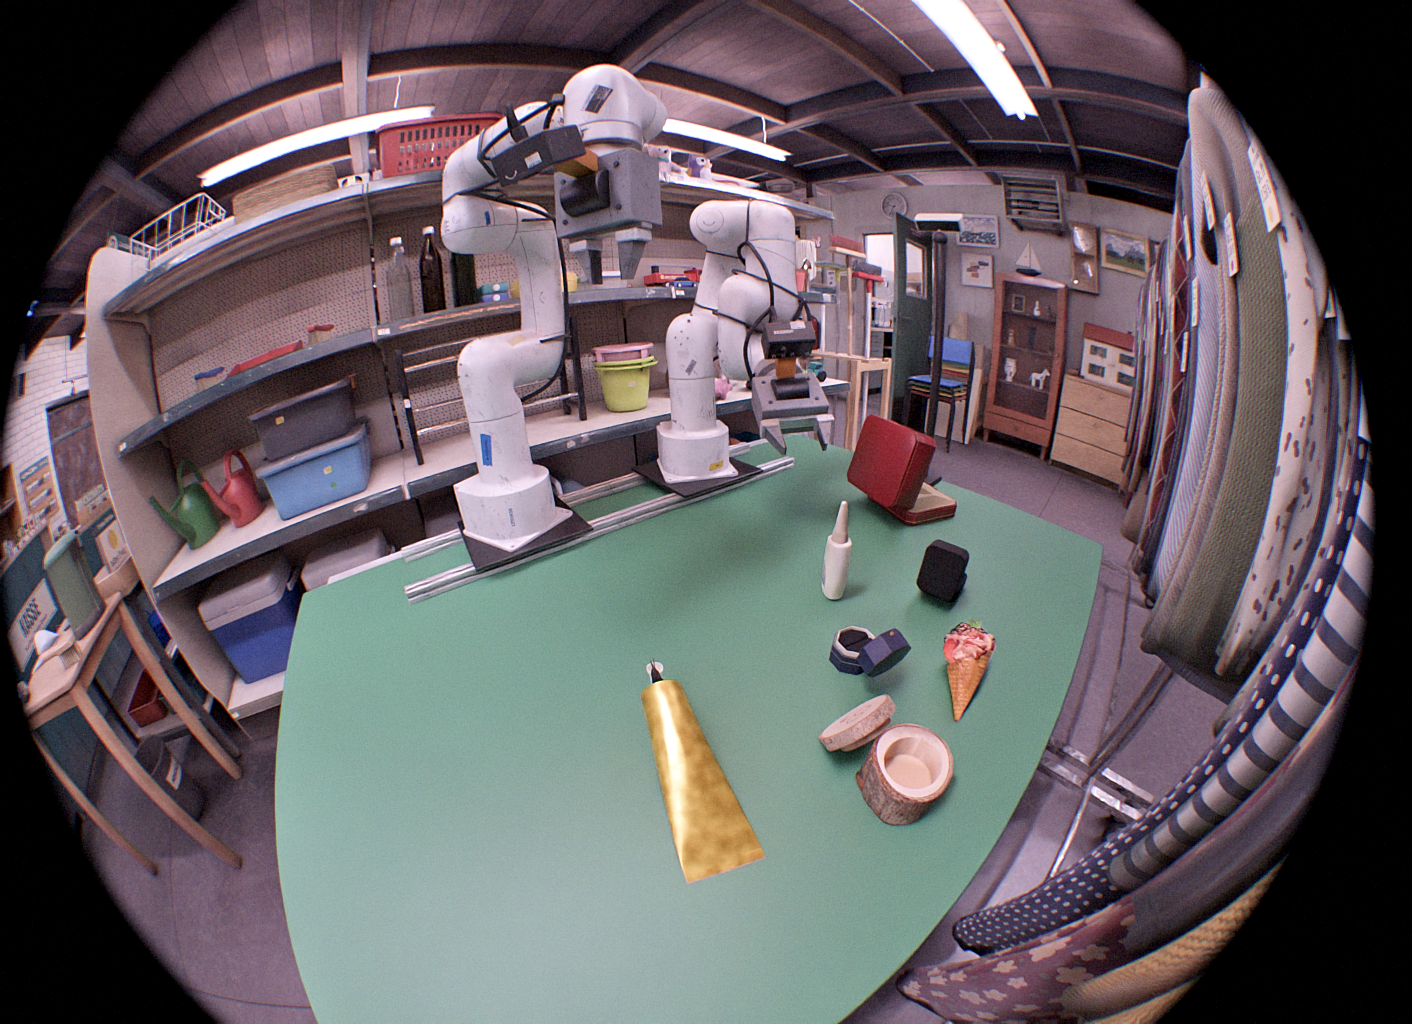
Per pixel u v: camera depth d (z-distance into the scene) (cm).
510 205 40.6
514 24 106.0
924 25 91.9
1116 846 12.6
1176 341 27.1
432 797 25.9
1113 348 203.4
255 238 59.7
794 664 39.3
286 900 12.6
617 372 143.4
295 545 118.4
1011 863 58.0
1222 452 15.5
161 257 40.1
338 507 92.0
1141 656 98.2
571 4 98.9
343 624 44.9
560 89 199.6
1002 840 64.6
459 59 116.2
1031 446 324.1
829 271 440.6
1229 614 14.3
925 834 21.9
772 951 16.4
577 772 29.6
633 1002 13.4
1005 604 42.9
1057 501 223.3
